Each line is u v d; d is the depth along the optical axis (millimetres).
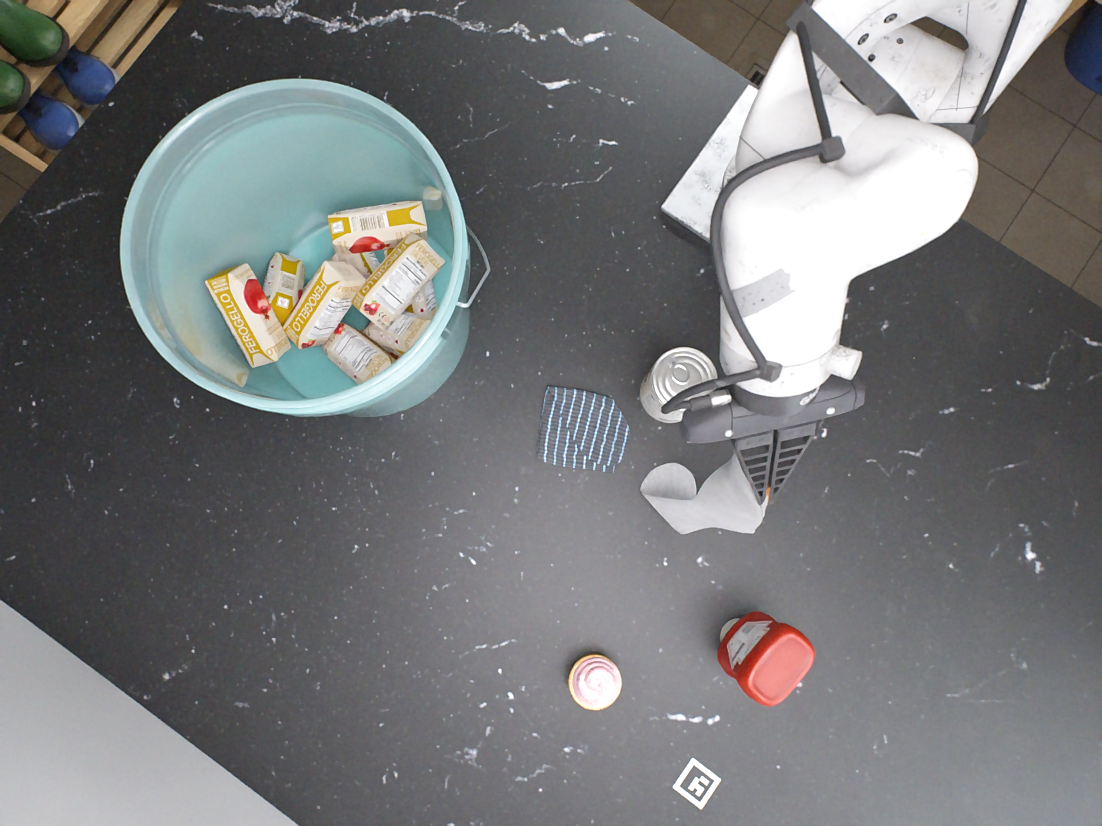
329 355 864
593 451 927
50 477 930
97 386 943
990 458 935
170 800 783
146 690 901
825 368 475
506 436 937
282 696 900
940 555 922
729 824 885
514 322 954
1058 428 940
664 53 996
